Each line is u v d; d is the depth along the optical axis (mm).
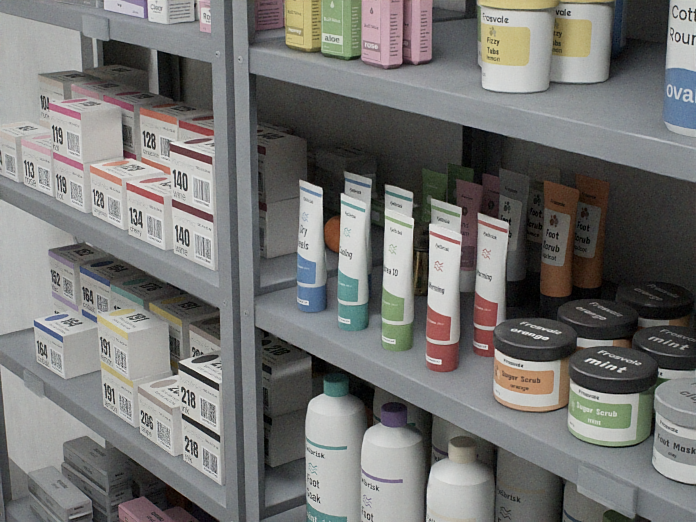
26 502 2717
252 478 1871
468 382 1533
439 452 1780
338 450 1789
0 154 2429
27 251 3137
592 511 1572
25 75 2957
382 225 2113
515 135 1334
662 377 1417
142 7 1934
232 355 1849
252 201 1776
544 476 1665
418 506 1725
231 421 1887
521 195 1724
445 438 1766
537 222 1779
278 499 1979
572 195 1661
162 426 2124
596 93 1394
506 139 2005
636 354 1405
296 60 1603
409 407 1851
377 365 1592
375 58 1533
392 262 1597
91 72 2513
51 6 2093
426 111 1434
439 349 1553
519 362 1439
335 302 1790
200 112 2146
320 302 1753
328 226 1980
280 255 1983
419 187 2187
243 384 1841
